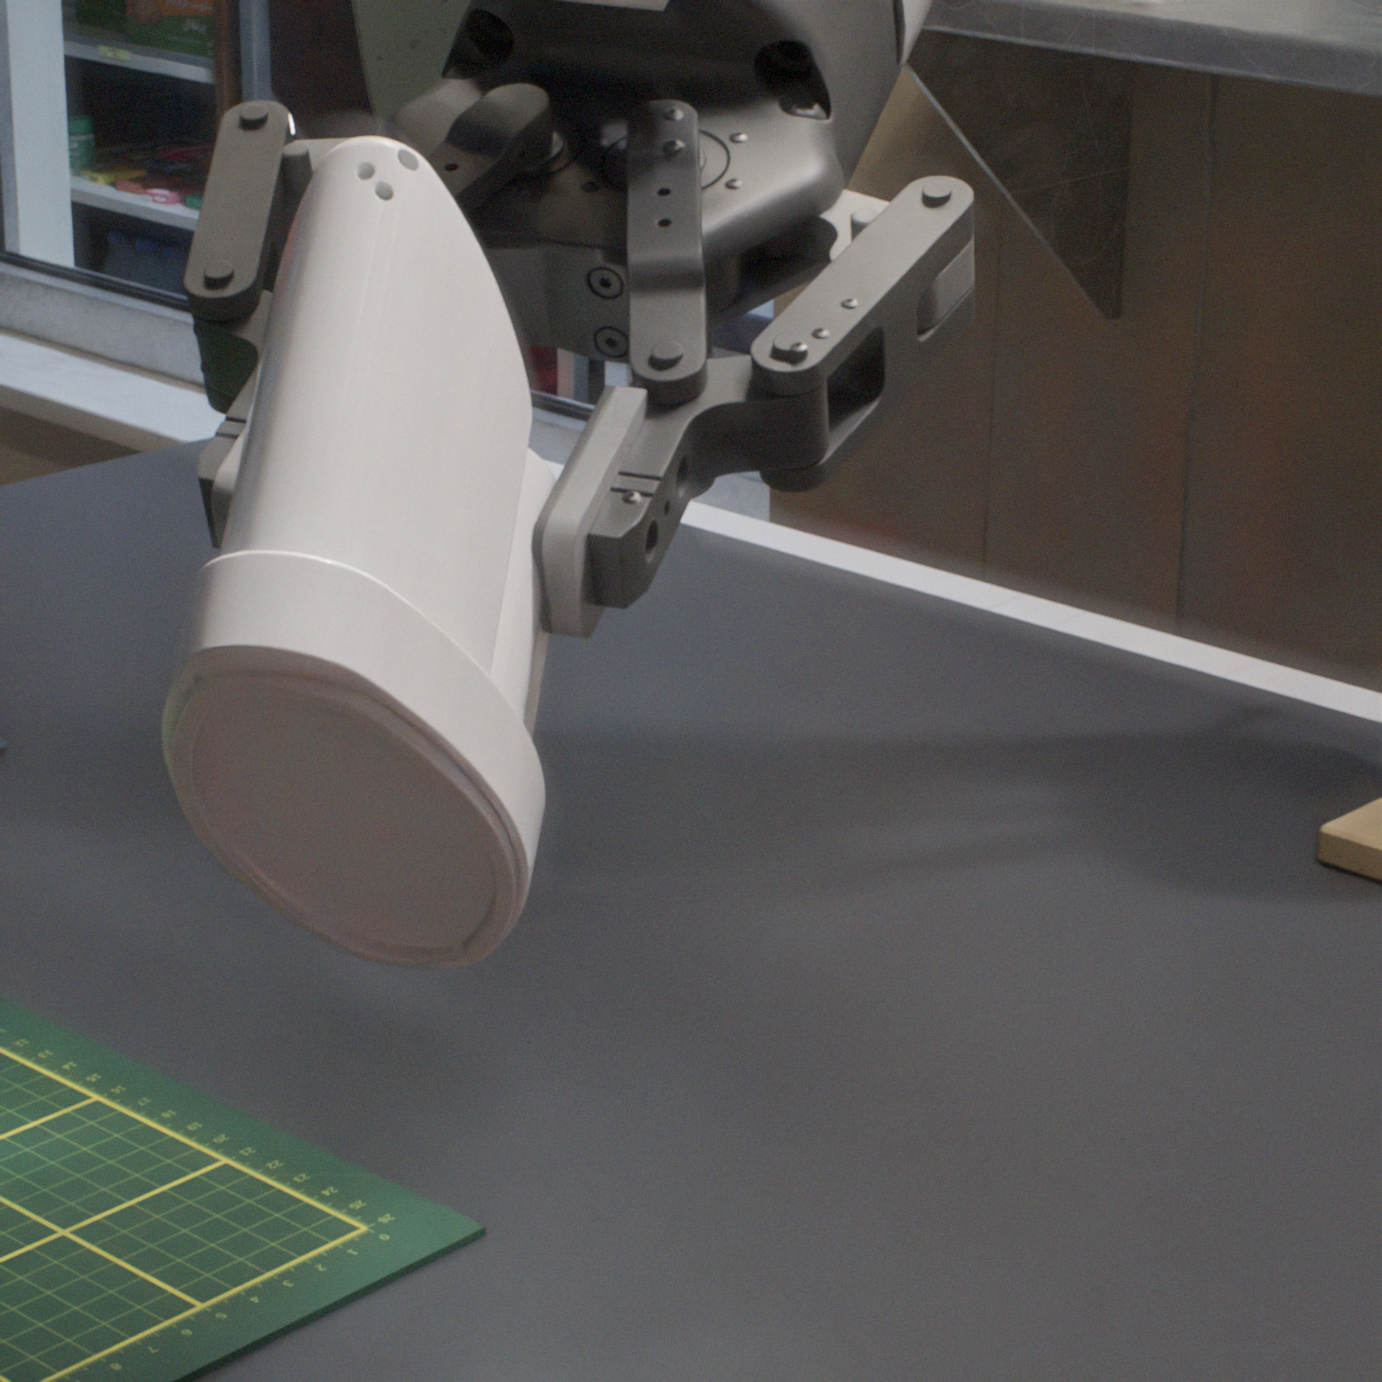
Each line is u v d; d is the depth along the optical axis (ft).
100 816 3.430
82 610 4.054
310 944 3.137
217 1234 2.599
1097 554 5.808
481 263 1.584
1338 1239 2.635
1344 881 3.319
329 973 3.077
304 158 1.902
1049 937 3.179
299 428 1.493
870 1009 3.022
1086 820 3.461
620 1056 2.923
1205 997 3.057
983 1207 2.675
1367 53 4.385
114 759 3.583
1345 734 3.714
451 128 1.870
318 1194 2.662
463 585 1.552
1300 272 5.379
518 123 1.863
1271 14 4.644
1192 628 5.703
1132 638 4.047
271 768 1.565
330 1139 2.768
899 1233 2.633
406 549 1.510
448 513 1.543
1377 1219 2.667
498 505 1.589
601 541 1.660
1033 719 3.744
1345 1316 2.523
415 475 1.521
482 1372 2.430
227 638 1.442
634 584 1.684
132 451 7.720
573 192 1.859
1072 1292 2.551
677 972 3.091
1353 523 5.423
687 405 1.731
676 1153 2.754
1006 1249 2.612
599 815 3.453
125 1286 2.522
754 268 1.885
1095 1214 2.667
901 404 6.041
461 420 1.558
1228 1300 2.543
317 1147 2.738
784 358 1.728
